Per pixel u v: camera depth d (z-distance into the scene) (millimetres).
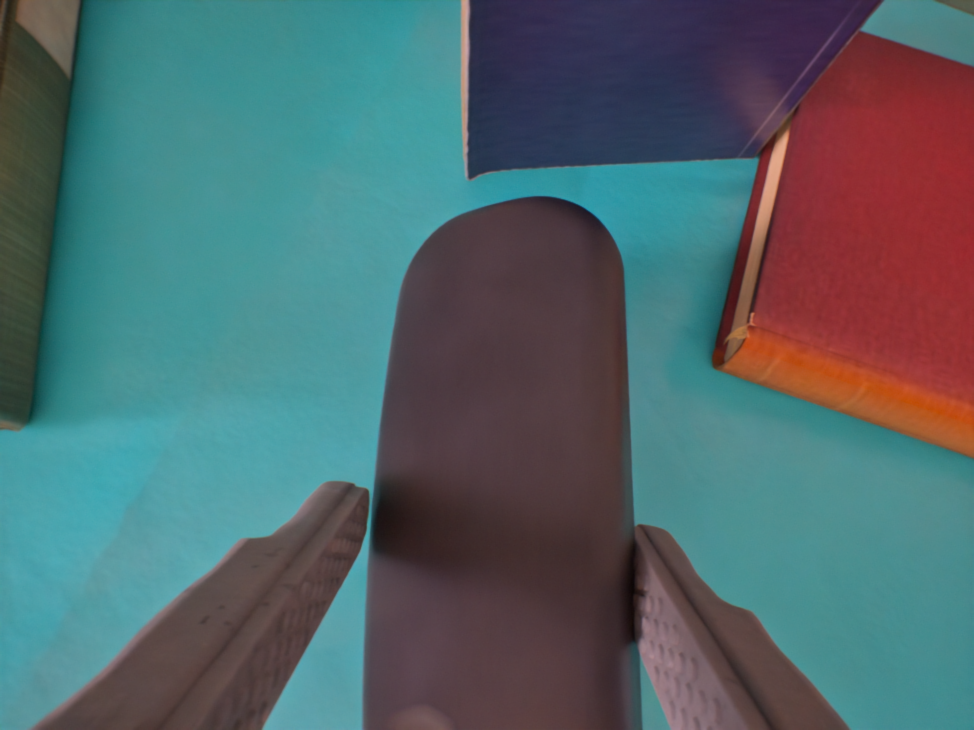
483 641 106
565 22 139
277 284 179
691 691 80
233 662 63
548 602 104
